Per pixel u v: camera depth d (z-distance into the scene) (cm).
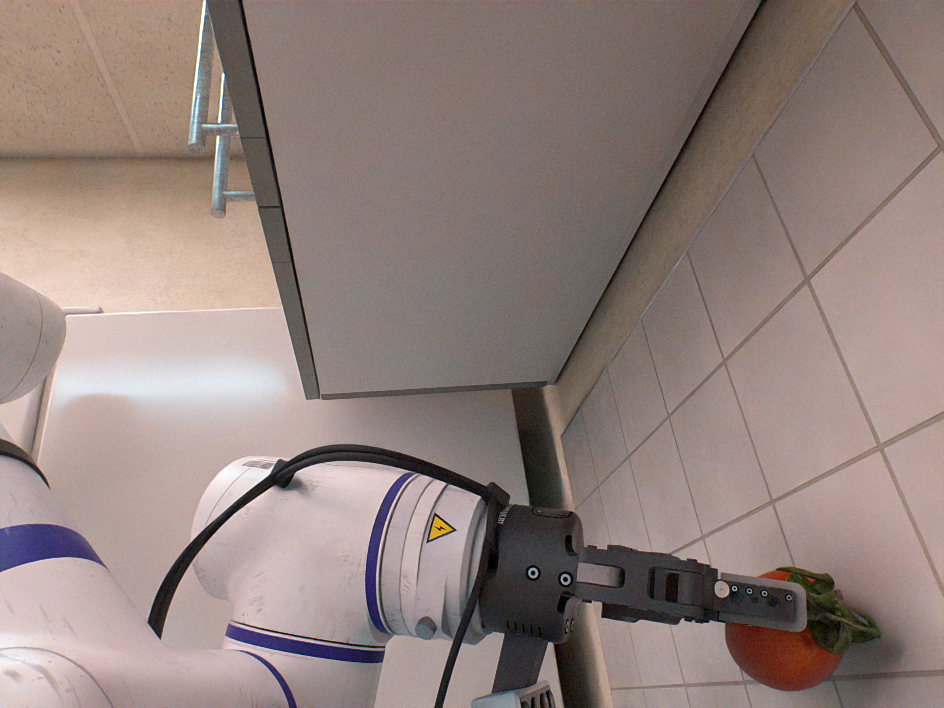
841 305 33.8
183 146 209.0
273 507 40.0
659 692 58.3
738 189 42.3
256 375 88.6
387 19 37.5
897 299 30.2
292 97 41.4
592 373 73.8
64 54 176.2
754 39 41.3
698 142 48.6
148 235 197.4
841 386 34.1
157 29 173.2
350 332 68.4
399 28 38.1
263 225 52.0
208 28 52.9
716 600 30.5
